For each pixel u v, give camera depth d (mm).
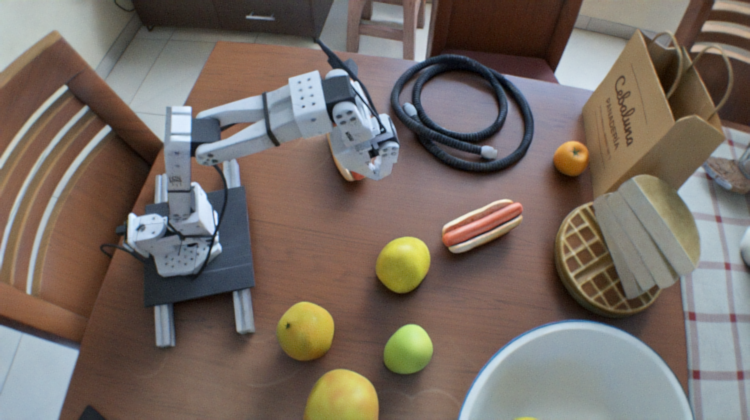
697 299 562
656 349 530
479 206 636
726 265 590
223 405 491
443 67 758
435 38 1140
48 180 558
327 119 366
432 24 1110
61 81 536
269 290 566
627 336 478
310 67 768
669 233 458
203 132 374
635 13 1826
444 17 1092
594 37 1951
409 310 558
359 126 388
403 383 512
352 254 595
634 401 478
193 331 534
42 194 549
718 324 543
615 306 524
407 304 562
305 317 487
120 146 675
